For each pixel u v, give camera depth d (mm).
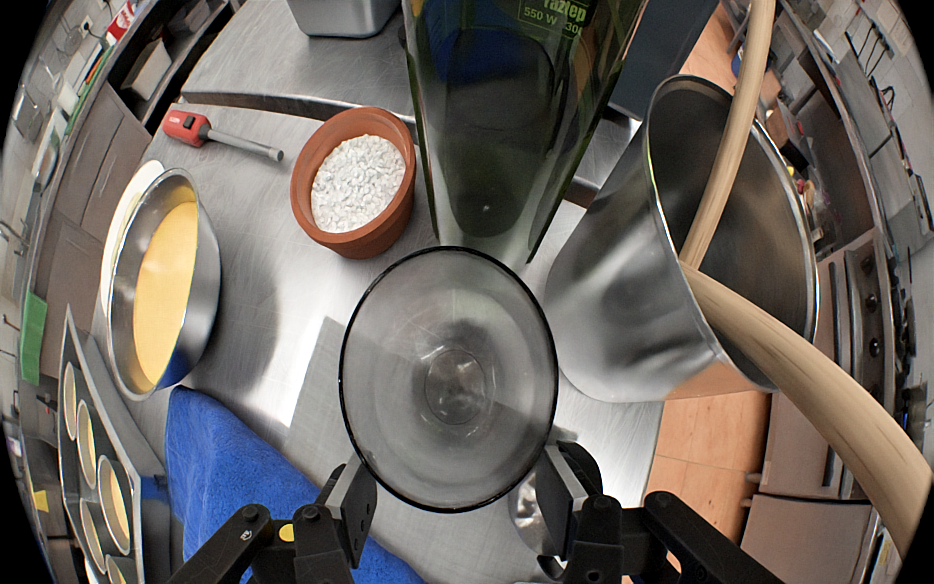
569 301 159
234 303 203
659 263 82
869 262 385
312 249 216
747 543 715
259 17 302
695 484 954
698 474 965
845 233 866
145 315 160
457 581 162
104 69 345
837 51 651
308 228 170
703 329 70
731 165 99
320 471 176
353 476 90
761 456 968
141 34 672
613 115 260
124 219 200
